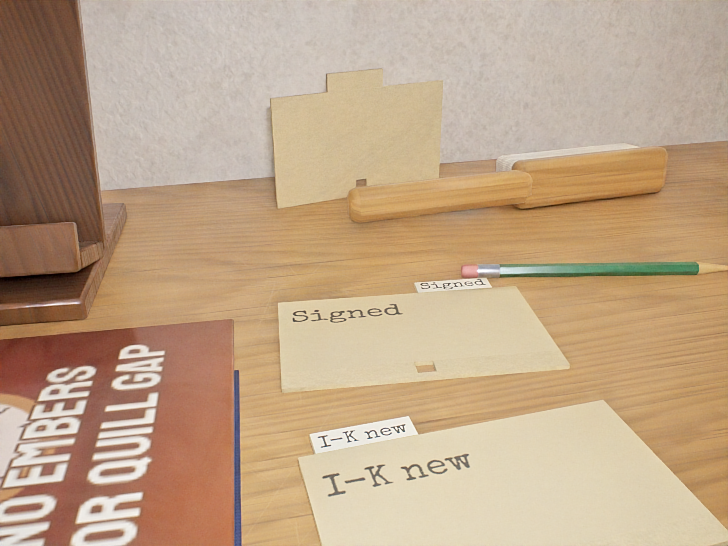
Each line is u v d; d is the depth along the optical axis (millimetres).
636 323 347
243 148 555
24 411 245
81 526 198
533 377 308
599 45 581
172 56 515
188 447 227
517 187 465
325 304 363
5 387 257
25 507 205
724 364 315
